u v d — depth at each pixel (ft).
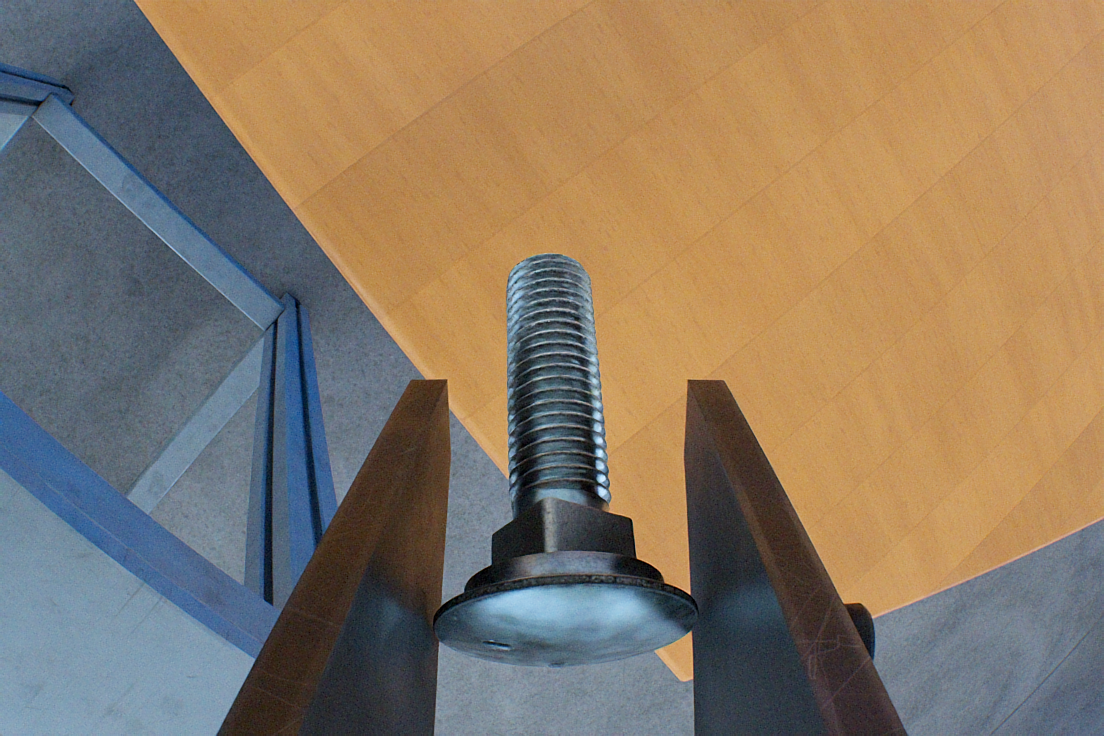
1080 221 1.070
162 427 3.572
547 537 0.282
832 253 0.952
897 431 1.046
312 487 1.664
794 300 0.952
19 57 2.997
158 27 0.701
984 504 1.137
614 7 0.813
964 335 1.044
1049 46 0.983
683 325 0.920
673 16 0.832
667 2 0.827
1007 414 1.107
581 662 0.301
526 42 0.799
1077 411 1.161
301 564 1.233
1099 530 5.717
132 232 3.339
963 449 1.094
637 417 0.931
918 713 5.535
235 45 0.724
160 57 3.191
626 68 0.833
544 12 0.796
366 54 0.760
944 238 0.997
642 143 0.857
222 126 3.344
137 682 0.843
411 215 0.811
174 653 0.847
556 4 0.797
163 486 3.188
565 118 0.829
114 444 3.524
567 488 0.305
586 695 4.564
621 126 0.846
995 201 1.010
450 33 0.777
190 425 3.166
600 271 0.878
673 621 0.277
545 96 0.818
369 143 0.783
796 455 1.006
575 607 0.258
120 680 0.836
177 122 3.283
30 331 3.296
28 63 3.017
